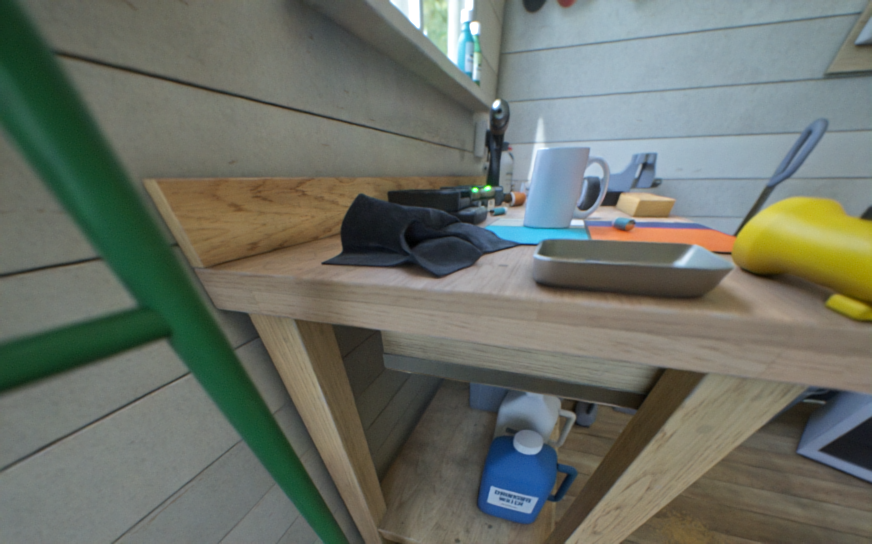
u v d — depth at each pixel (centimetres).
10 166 18.5
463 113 85.3
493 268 27.7
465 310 23.2
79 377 23.6
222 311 33.1
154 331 12.2
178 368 30.3
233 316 34.5
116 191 9.7
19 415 21.2
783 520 103.4
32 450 22.2
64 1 18.9
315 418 46.3
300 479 22.9
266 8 30.1
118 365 25.7
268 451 19.4
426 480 88.2
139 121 23.4
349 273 26.8
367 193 49.6
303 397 43.1
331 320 28.2
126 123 22.7
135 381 27.1
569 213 44.7
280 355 37.9
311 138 38.8
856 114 90.7
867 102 88.7
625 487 35.1
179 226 26.1
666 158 109.1
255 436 18.2
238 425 17.4
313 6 34.3
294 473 22.1
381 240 30.2
